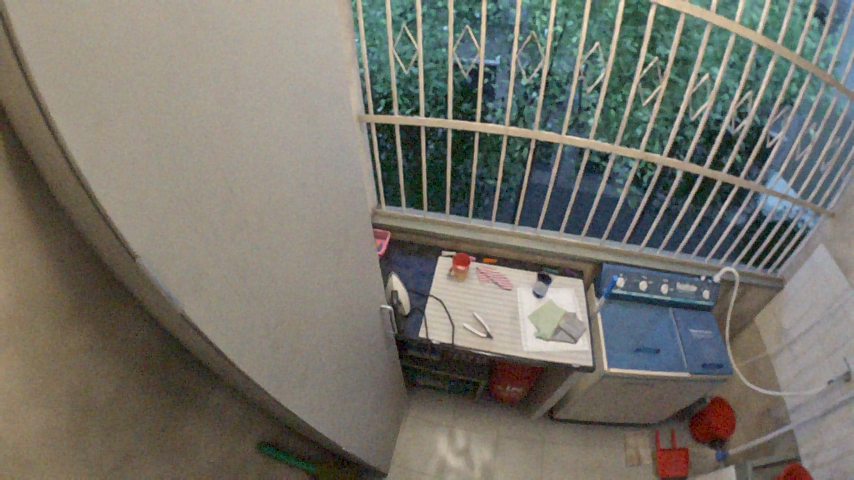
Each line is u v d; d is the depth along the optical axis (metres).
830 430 0.432
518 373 1.367
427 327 1.134
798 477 0.472
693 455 1.138
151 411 0.382
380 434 1.080
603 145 0.967
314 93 0.414
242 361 0.323
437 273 1.345
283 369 0.416
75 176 0.130
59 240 0.232
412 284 1.320
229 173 0.281
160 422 0.399
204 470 0.497
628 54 3.170
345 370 0.669
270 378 0.383
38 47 0.076
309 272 0.475
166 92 0.187
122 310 0.341
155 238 0.199
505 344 1.077
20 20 0.058
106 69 0.129
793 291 0.873
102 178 0.144
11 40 0.061
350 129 0.552
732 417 1.095
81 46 0.105
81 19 0.098
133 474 0.313
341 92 0.493
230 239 0.294
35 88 0.083
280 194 0.376
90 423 0.254
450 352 1.445
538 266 1.359
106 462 0.265
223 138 0.264
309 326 0.490
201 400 0.516
